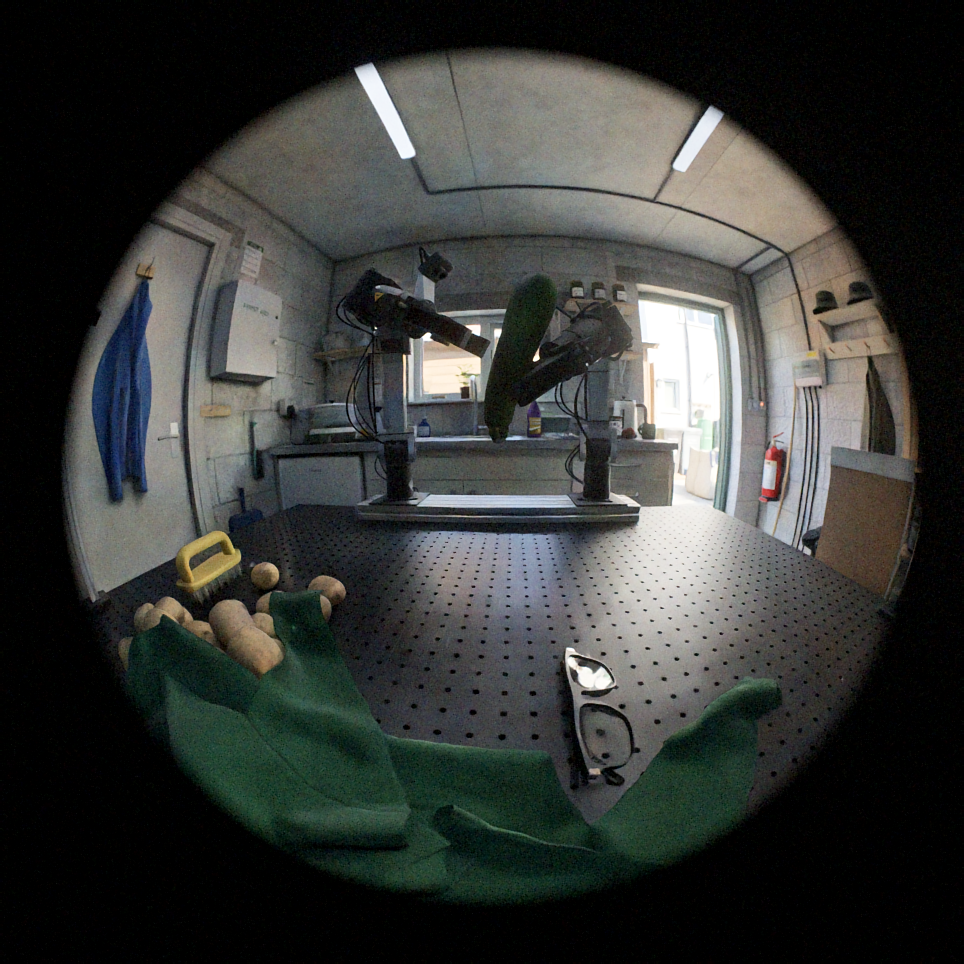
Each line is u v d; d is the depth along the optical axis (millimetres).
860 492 546
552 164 977
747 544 496
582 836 84
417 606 375
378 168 932
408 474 775
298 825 63
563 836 87
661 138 599
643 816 88
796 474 1456
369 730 167
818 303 826
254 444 1315
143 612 167
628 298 1750
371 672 248
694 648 253
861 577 491
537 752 156
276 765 102
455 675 254
